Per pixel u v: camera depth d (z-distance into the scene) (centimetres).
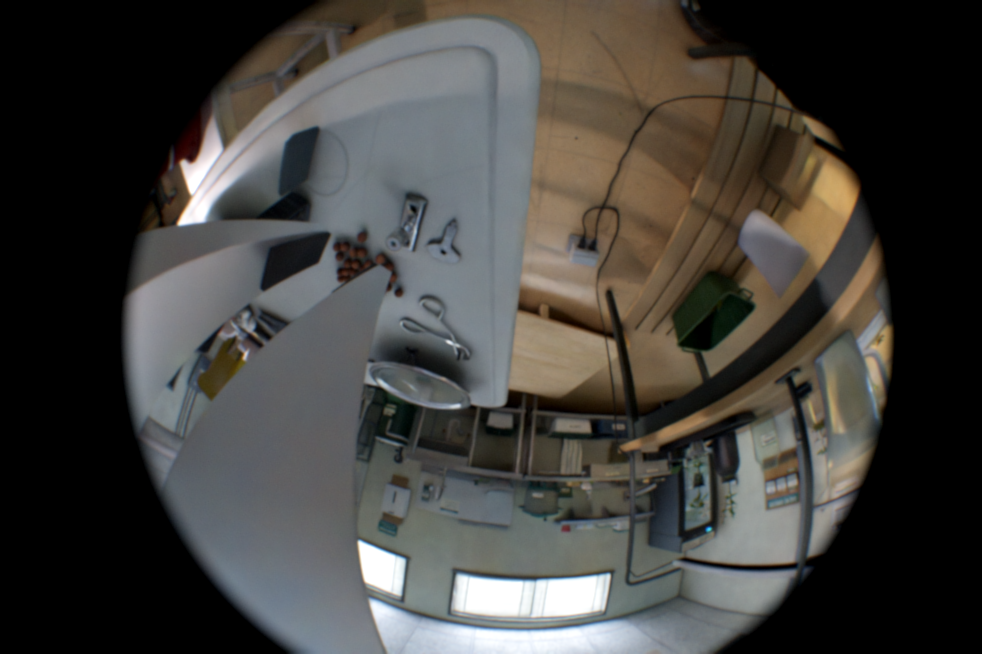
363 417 214.6
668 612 73.5
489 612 121.9
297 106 5.9
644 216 74.0
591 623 100.3
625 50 23.8
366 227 16.4
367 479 204.4
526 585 147.7
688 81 24.1
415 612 106.9
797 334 15.9
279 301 27.0
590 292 113.0
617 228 80.9
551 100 45.8
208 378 88.8
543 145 59.8
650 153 53.0
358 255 17.8
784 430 89.5
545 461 238.2
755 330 108.3
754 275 76.0
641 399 225.5
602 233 84.9
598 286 108.9
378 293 5.4
